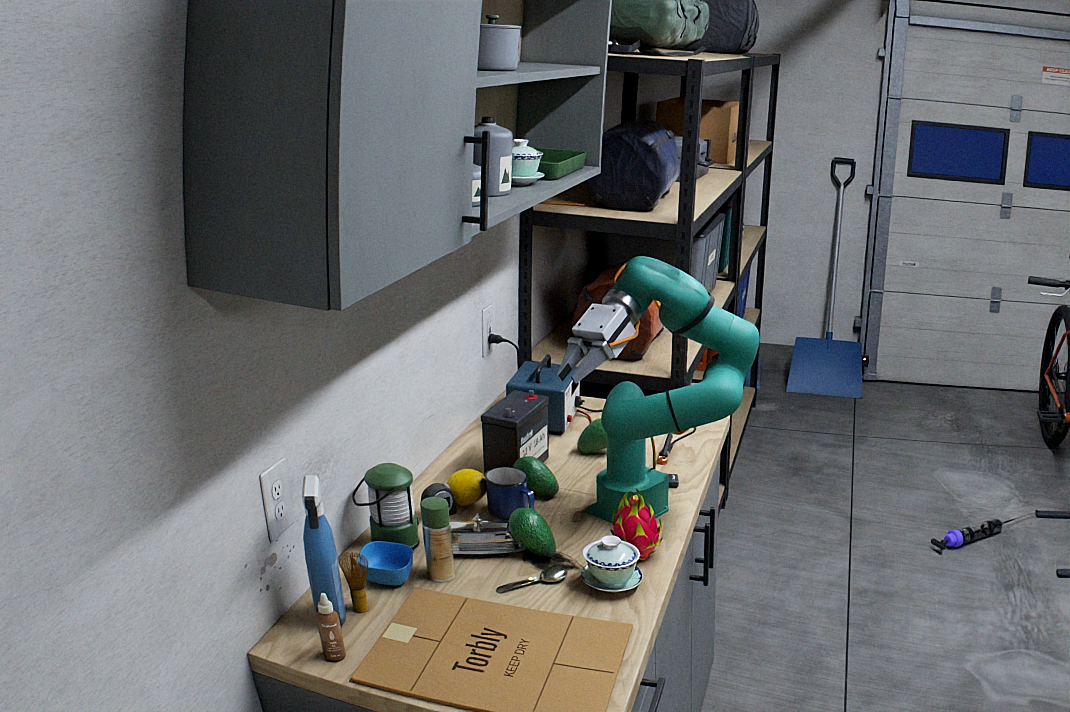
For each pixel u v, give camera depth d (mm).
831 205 5561
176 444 1064
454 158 1451
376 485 1569
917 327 5606
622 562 1598
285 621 1300
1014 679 2823
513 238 2539
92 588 835
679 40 2769
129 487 945
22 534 717
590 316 1777
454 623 1412
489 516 1816
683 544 1831
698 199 2986
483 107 2185
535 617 1480
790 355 5687
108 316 921
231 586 1173
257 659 1188
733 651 2874
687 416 1776
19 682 652
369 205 1168
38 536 746
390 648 1301
